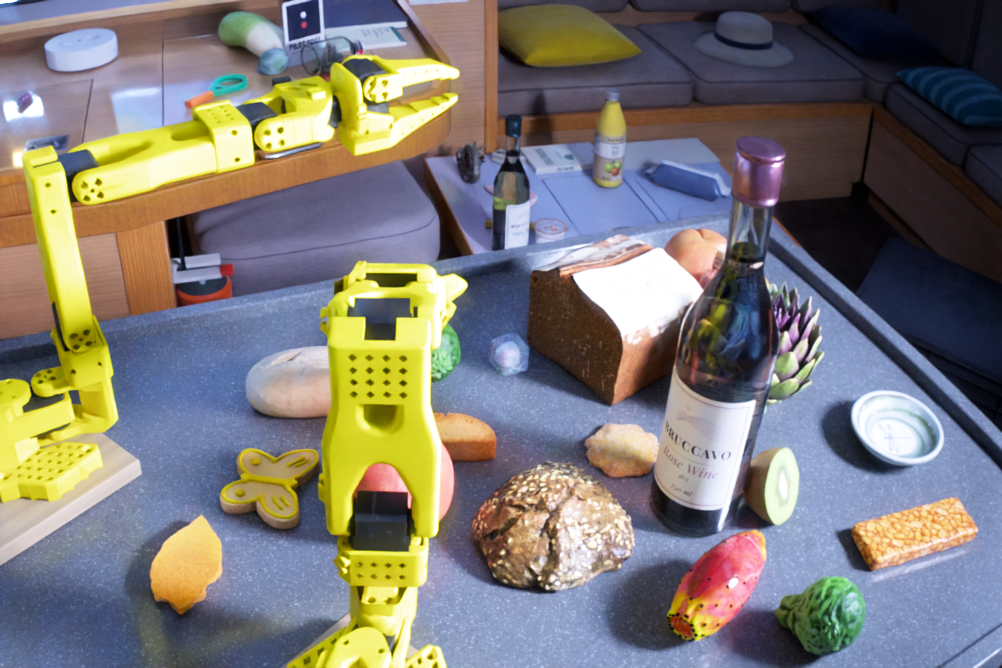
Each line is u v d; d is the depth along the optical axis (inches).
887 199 109.78
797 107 108.74
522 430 33.23
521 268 41.28
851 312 36.32
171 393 36.40
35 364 38.47
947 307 68.95
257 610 28.01
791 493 28.24
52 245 28.28
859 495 28.71
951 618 23.90
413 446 21.19
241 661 26.57
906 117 103.37
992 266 89.27
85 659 26.91
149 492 32.30
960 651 22.86
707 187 86.38
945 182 96.50
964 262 94.73
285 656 26.60
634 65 109.83
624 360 32.62
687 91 108.06
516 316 38.55
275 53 74.72
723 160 112.40
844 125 110.80
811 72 108.65
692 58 111.99
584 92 107.38
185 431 34.64
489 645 26.22
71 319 29.49
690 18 126.49
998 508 26.94
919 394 32.24
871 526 26.81
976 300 69.31
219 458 33.39
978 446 29.49
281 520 30.32
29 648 27.30
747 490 28.16
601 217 86.37
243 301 39.76
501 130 108.02
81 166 28.02
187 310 39.56
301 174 70.30
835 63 111.11
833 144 112.19
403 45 79.88
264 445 33.75
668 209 86.85
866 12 114.78
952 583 24.95
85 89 77.48
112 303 71.16
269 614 27.86
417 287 23.82
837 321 36.43
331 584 28.59
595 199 89.09
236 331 39.21
